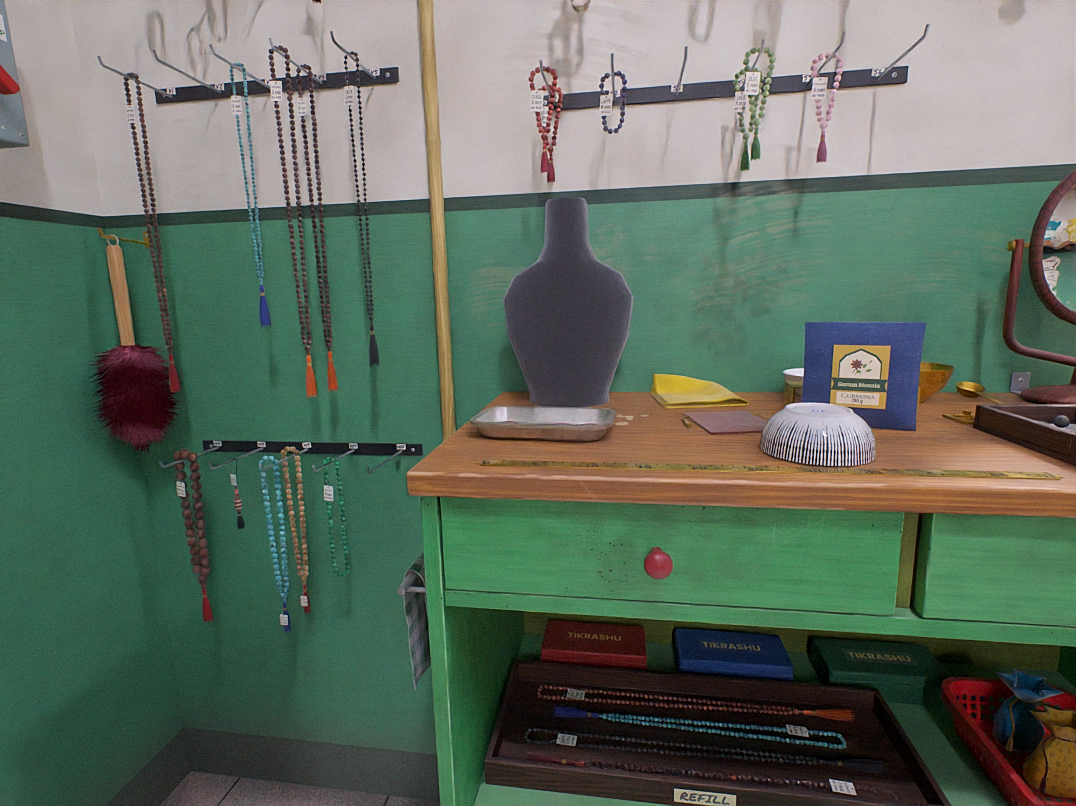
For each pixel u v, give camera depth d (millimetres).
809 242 848
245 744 1196
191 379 1056
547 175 833
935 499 465
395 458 1020
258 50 925
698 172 855
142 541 1108
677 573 527
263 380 1033
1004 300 822
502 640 848
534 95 753
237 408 1052
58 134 941
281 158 824
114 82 974
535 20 852
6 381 863
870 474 493
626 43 838
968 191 804
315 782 1185
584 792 695
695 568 523
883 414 639
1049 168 784
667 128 850
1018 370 836
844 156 820
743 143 838
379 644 1098
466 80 883
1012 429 579
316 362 1010
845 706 823
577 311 821
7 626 866
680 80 778
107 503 1033
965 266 822
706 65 827
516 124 883
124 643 1069
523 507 539
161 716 1155
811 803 650
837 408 568
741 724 796
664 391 863
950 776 710
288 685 1150
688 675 856
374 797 1157
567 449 598
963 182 803
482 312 946
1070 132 772
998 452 549
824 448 518
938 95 788
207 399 1058
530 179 895
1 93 767
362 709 1132
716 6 811
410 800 1148
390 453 1015
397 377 991
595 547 535
